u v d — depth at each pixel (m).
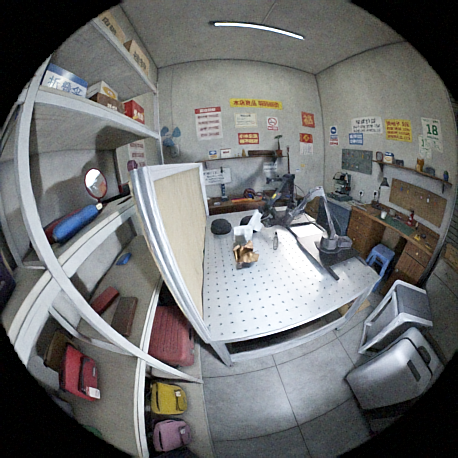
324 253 0.866
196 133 1.882
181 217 0.572
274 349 0.746
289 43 0.799
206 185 2.259
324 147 2.265
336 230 1.892
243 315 0.580
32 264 0.105
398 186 1.007
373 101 0.847
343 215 1.706
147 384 0.479
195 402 0.437
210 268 0.898
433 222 0.540
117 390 0.124
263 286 0.730
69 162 0.359
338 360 0.632
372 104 0.893
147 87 0.550
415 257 0.613
